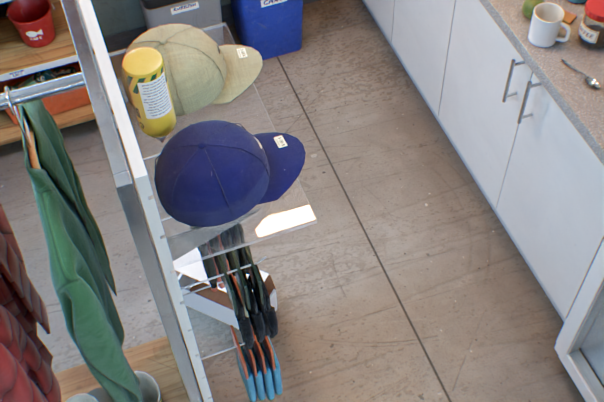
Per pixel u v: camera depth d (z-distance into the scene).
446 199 3.130
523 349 2.761
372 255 2.993
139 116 1.418
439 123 3.350
